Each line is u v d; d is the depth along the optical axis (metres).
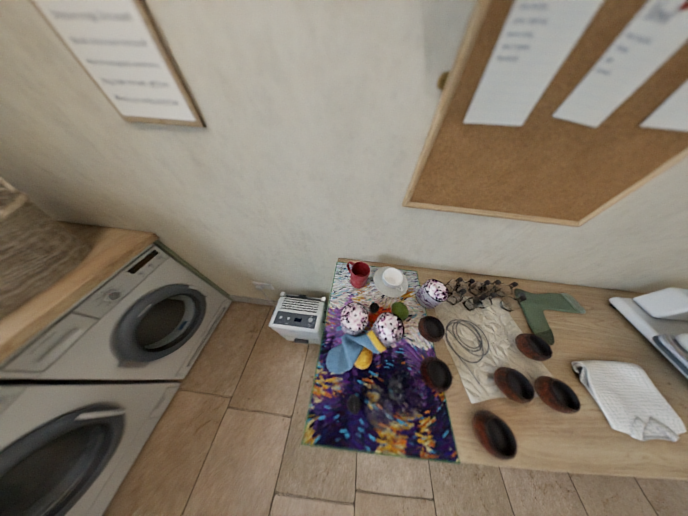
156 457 0.835
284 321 0.910
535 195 0.440
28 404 0.499
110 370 0.696
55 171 0.544
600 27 0.230
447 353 0.529
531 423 0.424
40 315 0.487
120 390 0.735
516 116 0.317
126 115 0.381
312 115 0.361
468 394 0.459
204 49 0.295
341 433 0.391
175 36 0.285
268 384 1.083
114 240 0.715
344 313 0.499
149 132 0.419
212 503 0.757
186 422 0.933
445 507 0.798
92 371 0.641
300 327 0.896
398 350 0.524
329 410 0.417
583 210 0.458
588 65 0.259
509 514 0.791
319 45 0.281
